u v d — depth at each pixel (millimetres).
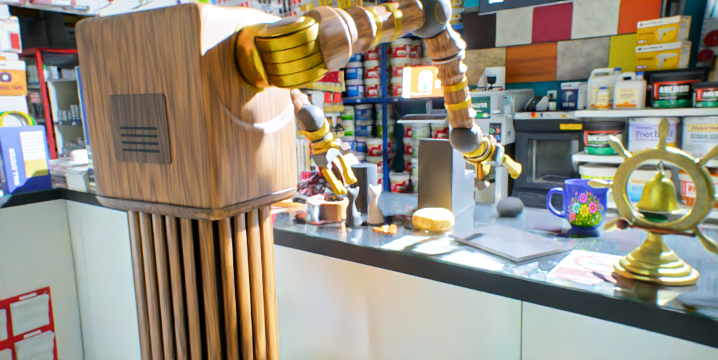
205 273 923
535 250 1146
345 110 8007
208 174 843
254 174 920
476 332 1133
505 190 4947
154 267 985
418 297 1215
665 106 3835
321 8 875
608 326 960
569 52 5143
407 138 7409
